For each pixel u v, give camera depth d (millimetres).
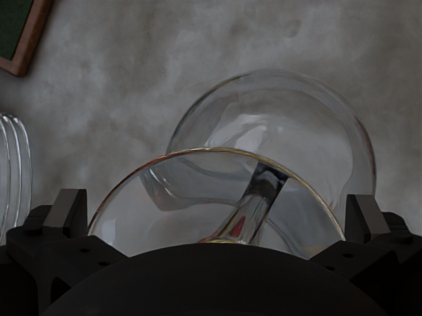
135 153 798
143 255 171
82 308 160
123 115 805
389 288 235
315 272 169
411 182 690
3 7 854
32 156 846
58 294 234
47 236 253
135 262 169
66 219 269
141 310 149
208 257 166
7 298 251
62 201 283
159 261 167
